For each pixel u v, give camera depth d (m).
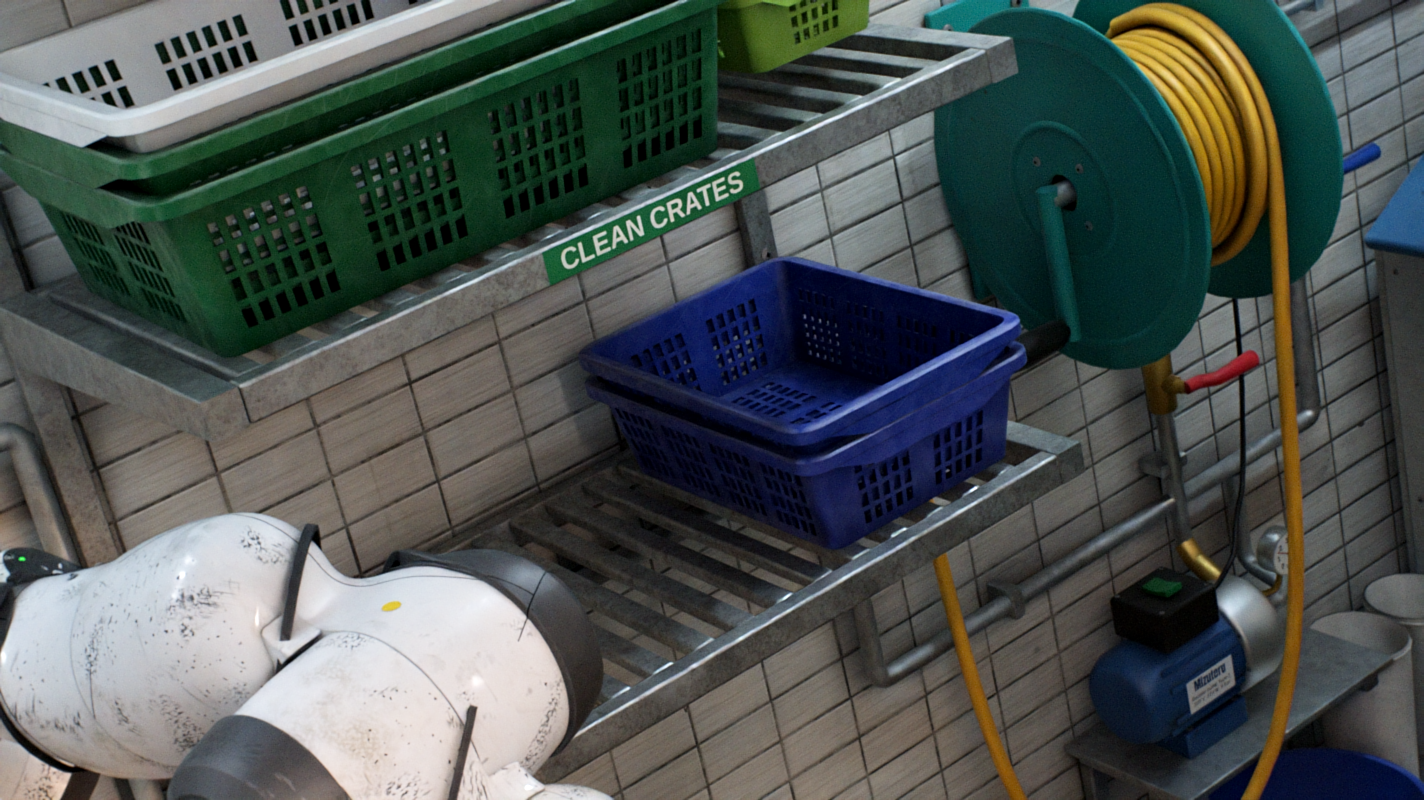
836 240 2.387
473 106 1.657
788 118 1.845
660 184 1.788
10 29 1.843
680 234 2.269
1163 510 2.705
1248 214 2.283
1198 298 2.189
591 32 1.690
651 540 2.062
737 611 1.906
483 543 2.134
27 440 1.875
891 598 2.531
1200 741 2.654
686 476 2.161
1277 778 2.851
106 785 1.995
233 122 1.553
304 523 2.085
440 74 1.637
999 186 2.360
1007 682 2.665
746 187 1.778
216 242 1.582
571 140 1.718
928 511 1.994
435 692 0.999
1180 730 2.632
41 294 1.862
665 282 2.270
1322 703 2.700
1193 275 2.181
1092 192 2.249
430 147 1.653
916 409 1.947
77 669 1.092
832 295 2.212
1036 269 2.365
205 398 1.550
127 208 1.553
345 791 0.961
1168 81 2.239
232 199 1.568
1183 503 2.717
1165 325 2.241
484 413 2.175
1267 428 2.851
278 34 1.904
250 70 1.546
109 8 1.887
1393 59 2.857
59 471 1.921
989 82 1.905
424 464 2.147
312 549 1.076
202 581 1.037
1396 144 2.892
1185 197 2.148
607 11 1.703
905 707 2.576
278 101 1.573
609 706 1.810
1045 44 2.219
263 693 1.001
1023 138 2.297
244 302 1.600
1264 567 2.697
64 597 1.129
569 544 2.092
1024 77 2.262
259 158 1.575
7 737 1.151
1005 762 2.571
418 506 2.152
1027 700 2.690
